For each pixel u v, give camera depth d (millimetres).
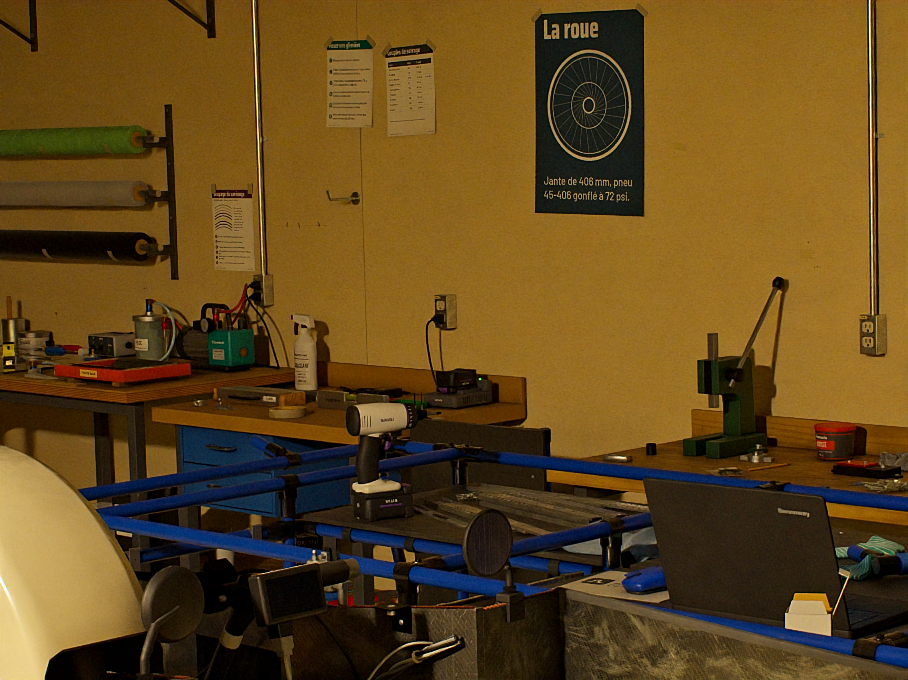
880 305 5854
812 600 3225
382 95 7108
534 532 4266
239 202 7642
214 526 7894
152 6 7892
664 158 6321
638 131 6377
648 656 2448
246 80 7568
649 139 6354
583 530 3927
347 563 2568
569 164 6573
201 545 3999
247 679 3025
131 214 8079
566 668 2612
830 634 3178
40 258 8500
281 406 6655
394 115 7072
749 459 5812
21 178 8544
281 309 7541
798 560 3365
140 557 4333
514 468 6094
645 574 3737
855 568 3854
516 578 6129
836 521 6011
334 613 2680
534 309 6723
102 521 2277
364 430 4493
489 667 2531
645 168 6373
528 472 6058
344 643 2672
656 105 6326
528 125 6677
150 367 7104
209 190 7756
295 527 4613
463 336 6944
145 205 8016
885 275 5835
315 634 2708
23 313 8610
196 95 7762
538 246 6690
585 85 6505
